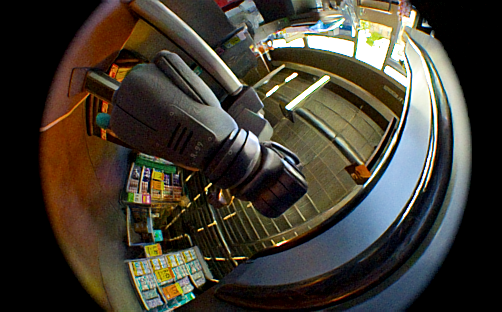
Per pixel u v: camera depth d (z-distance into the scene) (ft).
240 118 1.509
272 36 4.933
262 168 0.247
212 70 0.916
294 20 1.268
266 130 1.273
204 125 0.180
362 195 0.238
